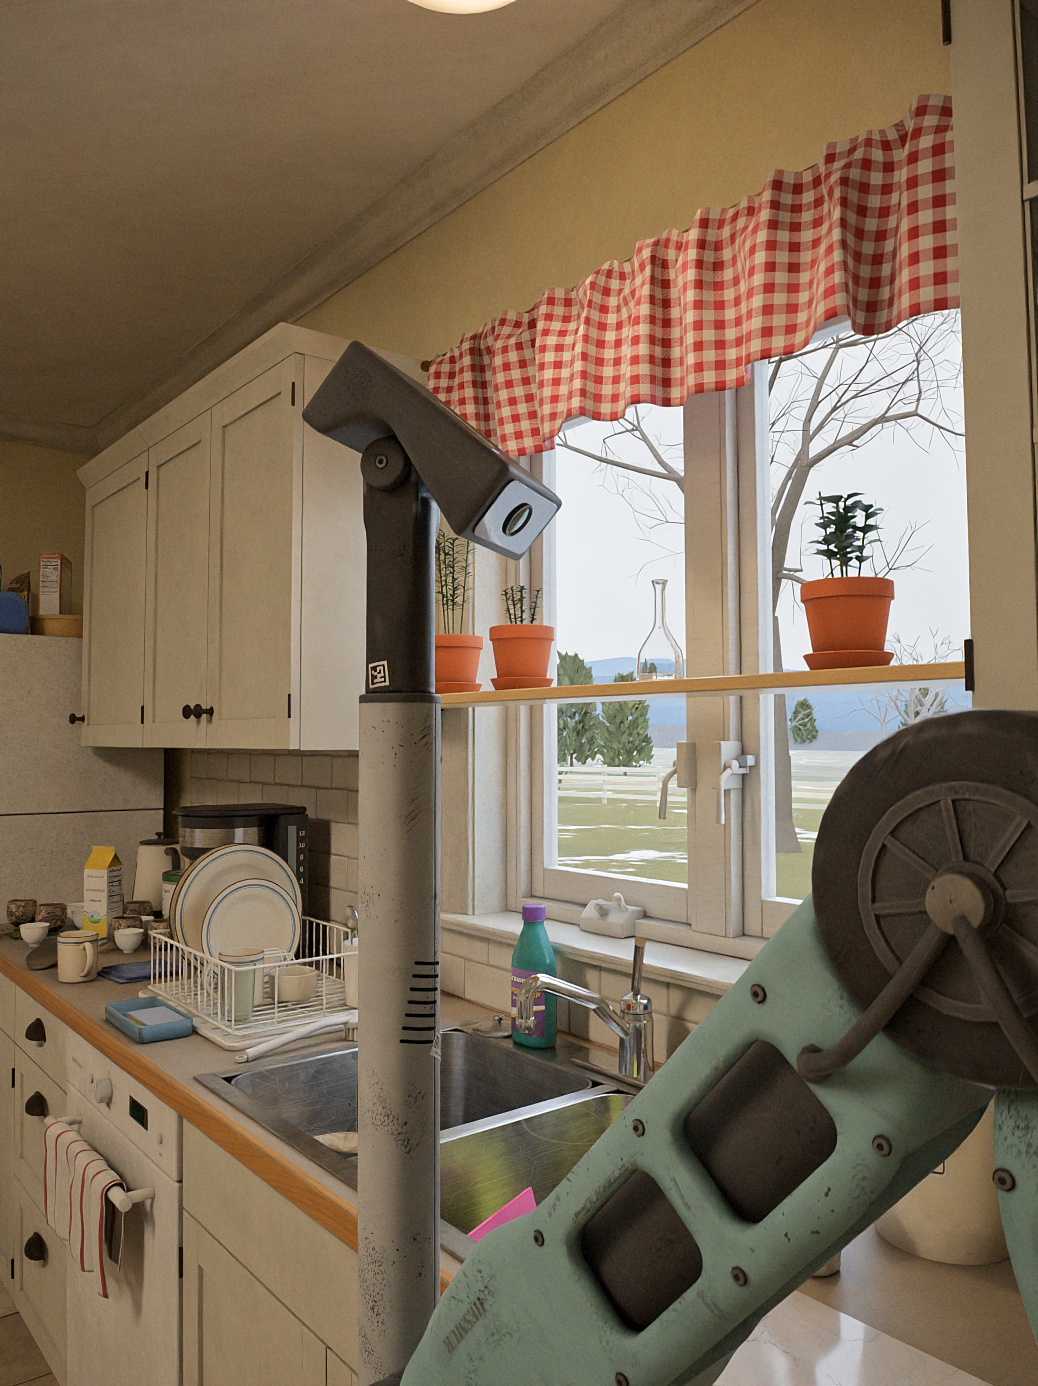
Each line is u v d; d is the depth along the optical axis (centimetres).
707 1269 32.5
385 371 61.5
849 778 29.0
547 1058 160.2
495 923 188.3
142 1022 171.7
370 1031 62.6
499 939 183.9
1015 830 25.2
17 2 159.6
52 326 288.8
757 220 135.2
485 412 190.9
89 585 290.7
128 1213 169.5
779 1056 32.4
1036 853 25.0
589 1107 142.3
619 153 172.2
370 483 64.3
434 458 60.0
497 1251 39.3
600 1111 143.3
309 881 250.2
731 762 157.5
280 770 264.2
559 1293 37.0
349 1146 154.6
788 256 133.0
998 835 25.7
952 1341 83.6
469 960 198.1
